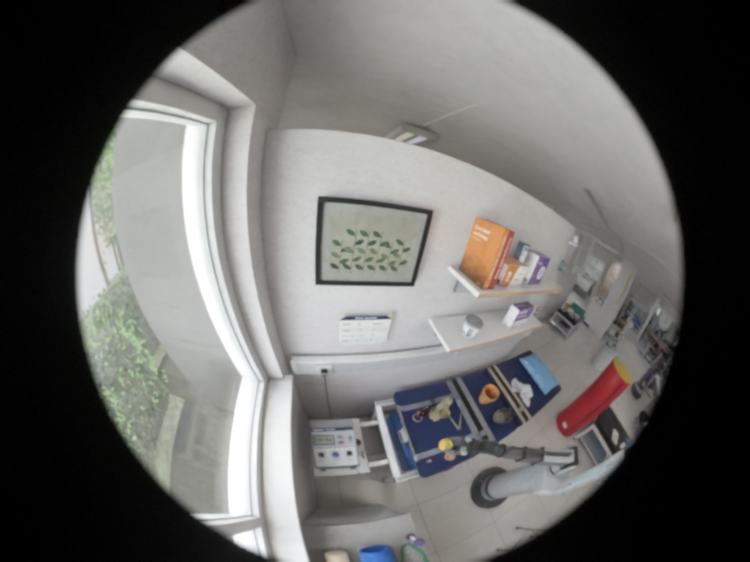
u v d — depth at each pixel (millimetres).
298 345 852
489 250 596
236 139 310
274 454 443
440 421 975
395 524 303
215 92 150
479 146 1237
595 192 739
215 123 233
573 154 530
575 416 964
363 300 801
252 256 496
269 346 664
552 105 300
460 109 704
